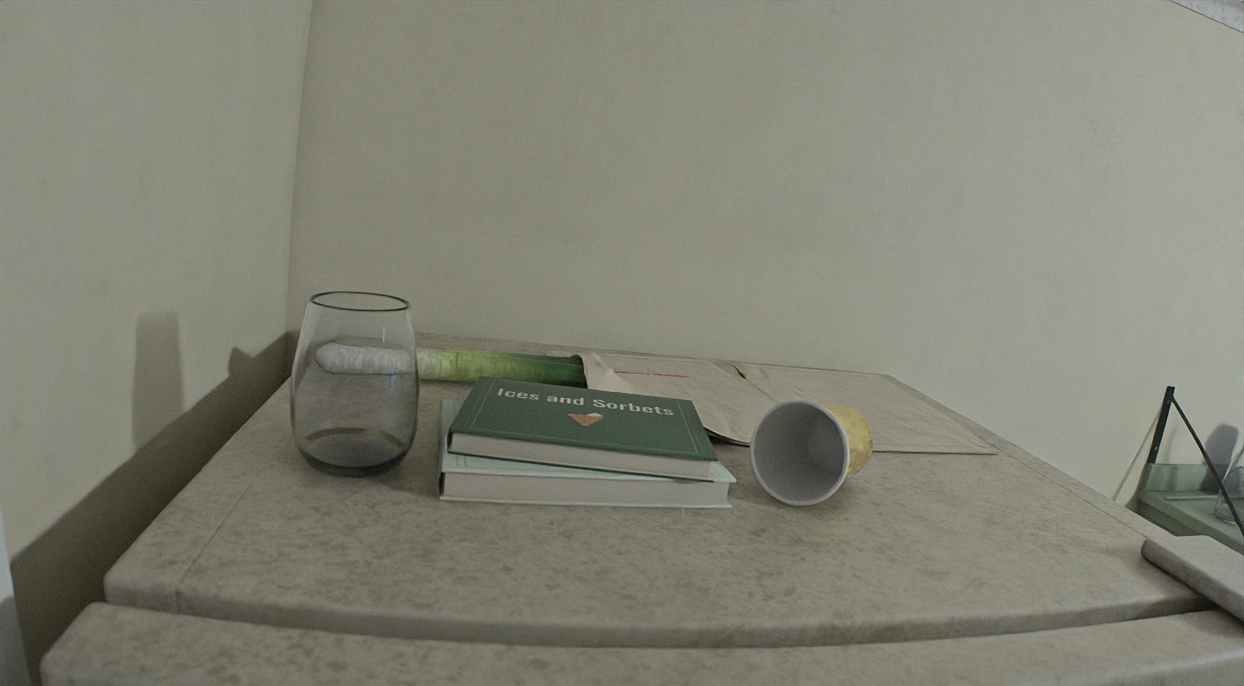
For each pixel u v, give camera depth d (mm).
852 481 600
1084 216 1091
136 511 526
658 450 503
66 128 381
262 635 312
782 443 588
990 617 402
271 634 314
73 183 398
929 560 465
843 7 969
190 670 278
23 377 364
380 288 966
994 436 784
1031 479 648
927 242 1060
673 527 480
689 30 949
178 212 569
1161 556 466
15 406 357
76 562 430
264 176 793
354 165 927
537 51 929
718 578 419
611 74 948
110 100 428
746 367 970
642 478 500
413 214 952
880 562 457
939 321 1090
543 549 429
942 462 674
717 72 966
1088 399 1166
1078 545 504
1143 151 1083
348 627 345
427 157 939
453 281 977
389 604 350
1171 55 1055
